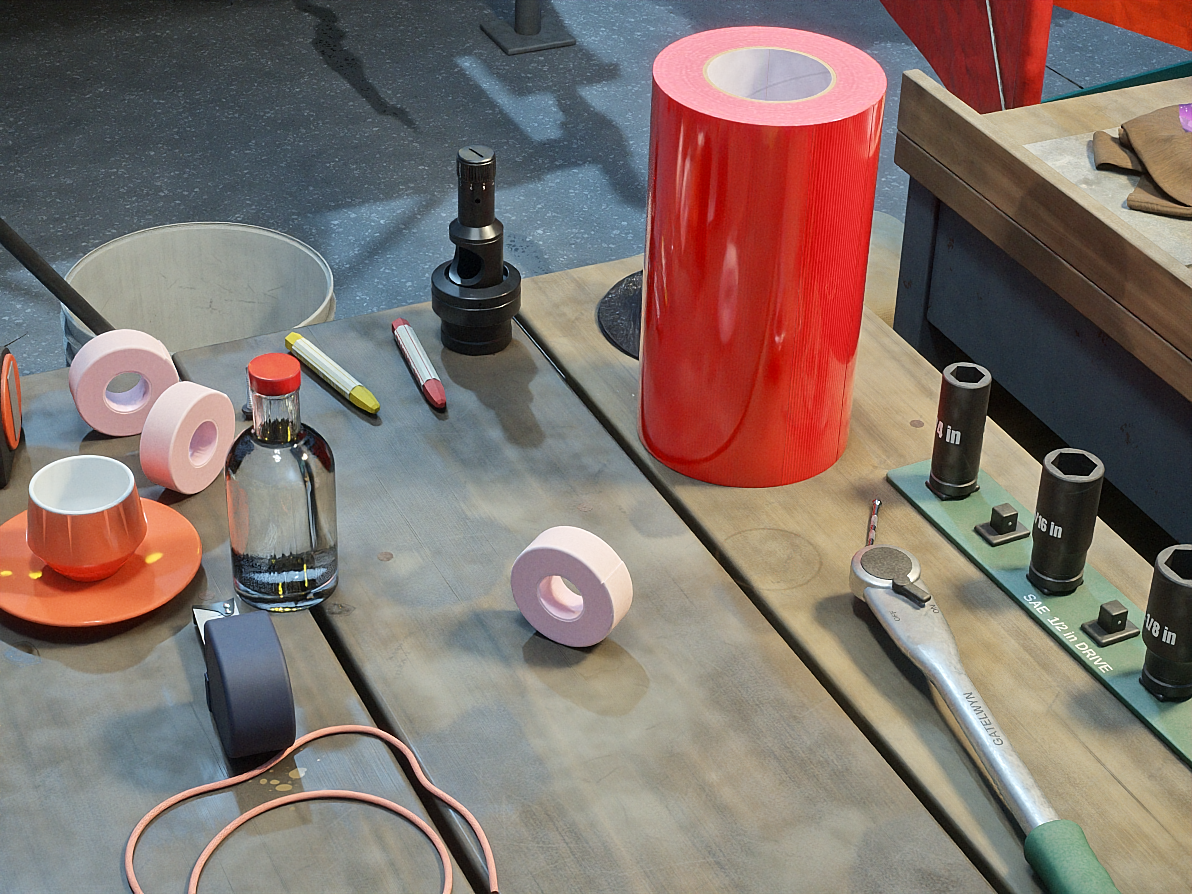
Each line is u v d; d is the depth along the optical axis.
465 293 1.623
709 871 1.222
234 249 2.736
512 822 1.249
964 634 1.397
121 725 1.307
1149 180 1.768
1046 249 1.685
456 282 1.634
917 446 1.568
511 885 1.209
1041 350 1.746
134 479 1.511
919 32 2.234
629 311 1.700
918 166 1.823
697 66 1.442
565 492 1.512
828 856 1.234
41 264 2.446
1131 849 1.243
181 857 1.220
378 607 1.404
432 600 1.412
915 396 1.622
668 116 1.413
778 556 1.458
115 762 1.281
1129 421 1.661
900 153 1.844
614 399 1.608
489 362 1.645
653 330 1.502
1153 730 1.323
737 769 1.290
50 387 1.602
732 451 1.506
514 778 1.279
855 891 1.212
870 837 1.247
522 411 1.593
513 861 1.224
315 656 1.364
